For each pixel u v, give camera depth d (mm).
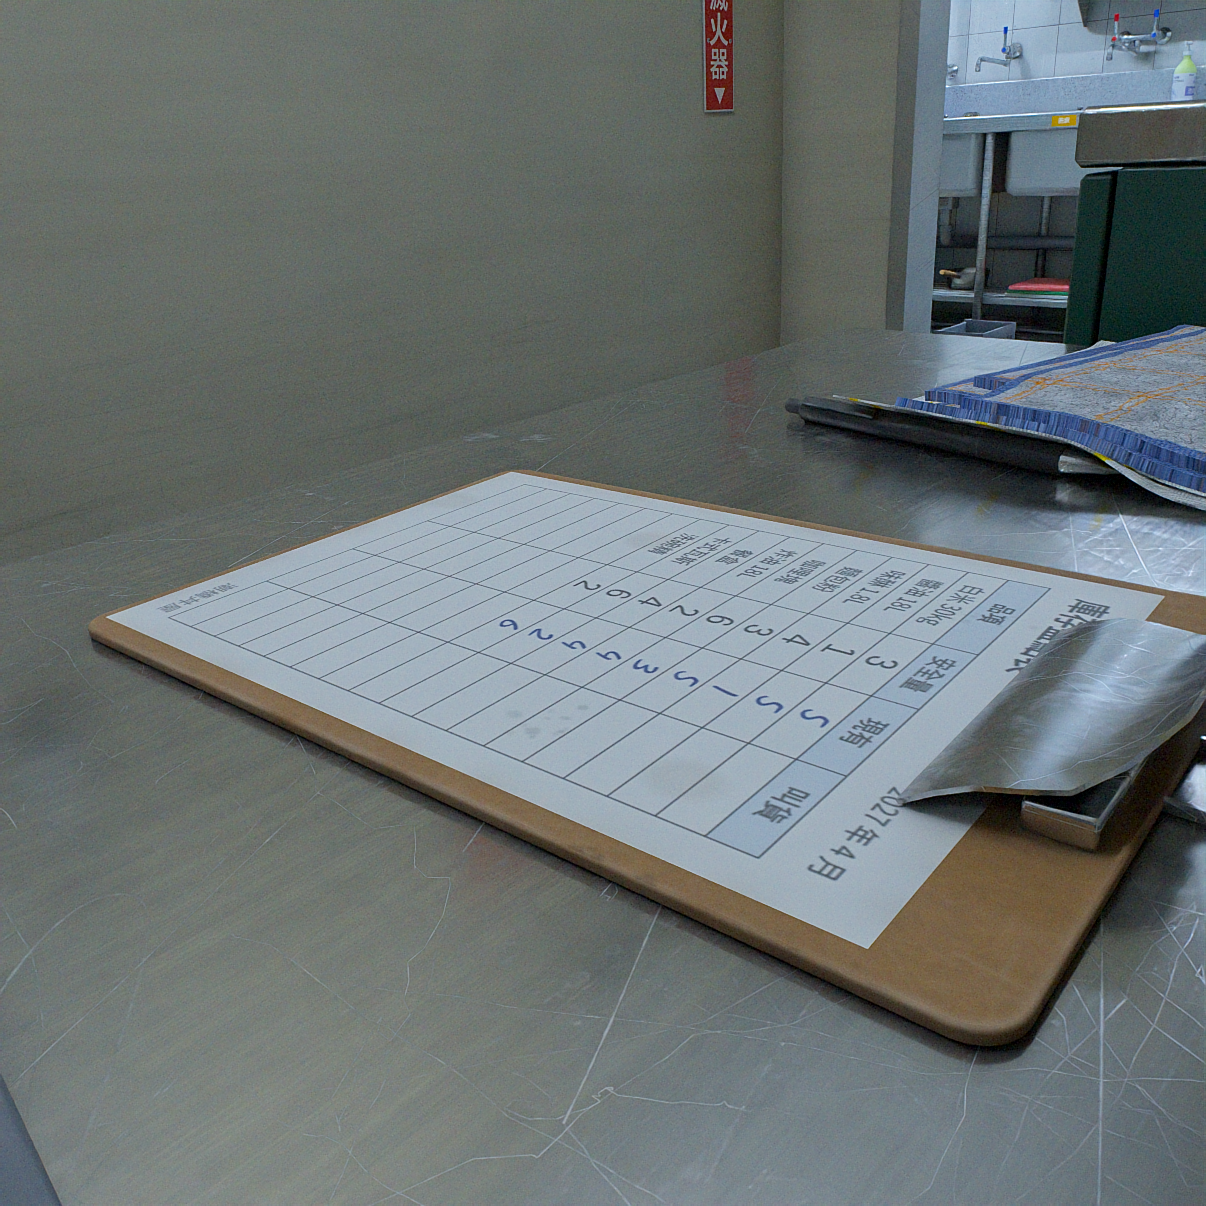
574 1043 142
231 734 223
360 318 1668
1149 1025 139
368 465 410
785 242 2384
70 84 1305
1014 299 4424
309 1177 125
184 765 212
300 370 1615
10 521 1371
